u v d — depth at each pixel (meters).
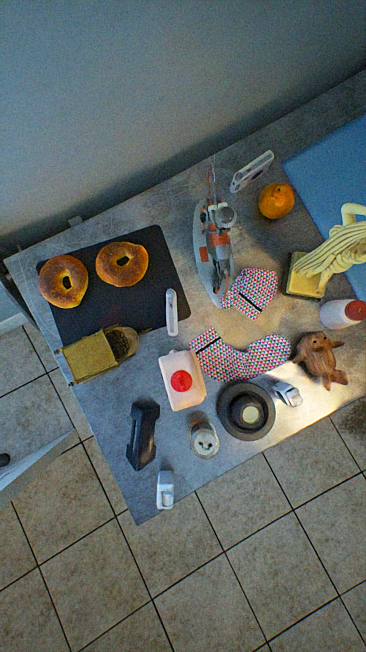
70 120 0.675
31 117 0.629
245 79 0.834
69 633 1.631
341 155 0.894
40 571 1.645
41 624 1.631
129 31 0.577
